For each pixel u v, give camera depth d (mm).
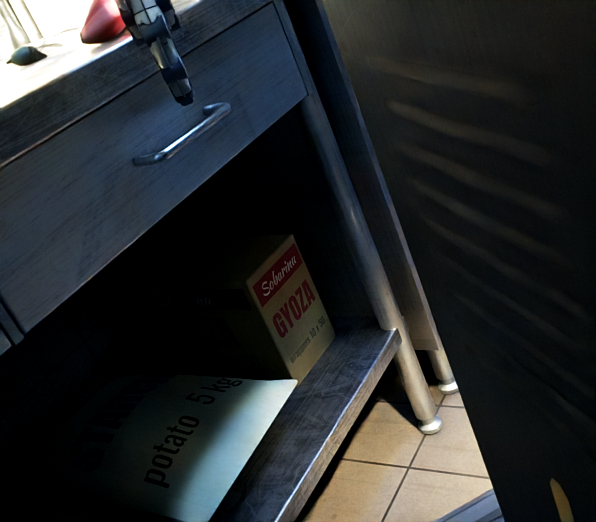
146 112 721
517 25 112
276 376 1121
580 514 192
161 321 1193
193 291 1100
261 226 1260
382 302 1132
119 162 691
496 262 162
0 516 909
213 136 798
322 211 1175
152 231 1407
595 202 115
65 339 1329
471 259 176
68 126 648
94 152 667
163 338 1220
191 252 1190
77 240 649
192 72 776
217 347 1154
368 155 1071
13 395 1241
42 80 644
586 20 97
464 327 206
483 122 137
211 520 933
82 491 975
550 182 125
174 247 1237
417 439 1259
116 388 1107
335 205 1061
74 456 1001
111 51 673
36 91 607
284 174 1168
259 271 1046
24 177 608
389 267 1177
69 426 1056
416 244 211
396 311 1148
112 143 685
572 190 120
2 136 580
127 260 1382
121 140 694
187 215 1333
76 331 1349
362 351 1133
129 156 701
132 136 705
